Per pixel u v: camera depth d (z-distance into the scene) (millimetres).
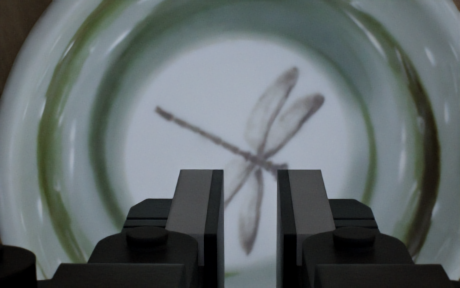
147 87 213
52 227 208
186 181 162
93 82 208
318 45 217
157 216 159
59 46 196
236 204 221
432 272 105
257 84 217
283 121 220
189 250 128
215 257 138
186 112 215
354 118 222
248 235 224
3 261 124
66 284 102
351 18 215
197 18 211
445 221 220
